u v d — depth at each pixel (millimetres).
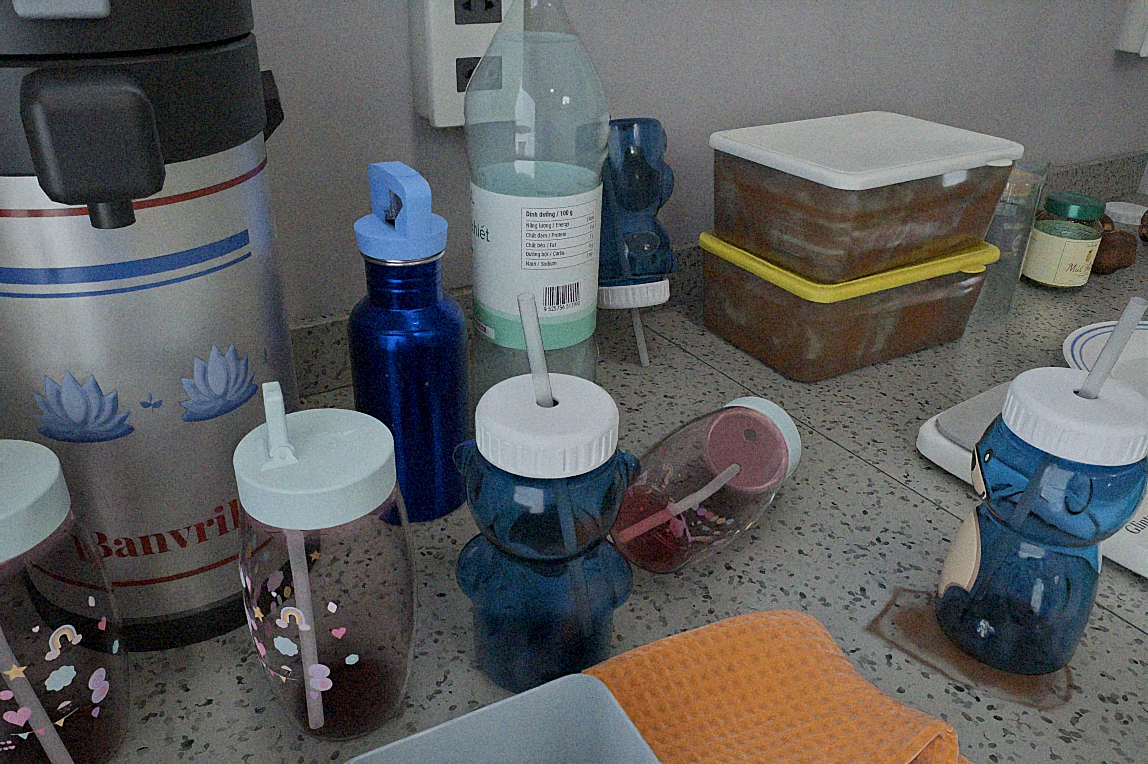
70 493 405
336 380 693
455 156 689
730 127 834
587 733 348
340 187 649
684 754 391
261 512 340
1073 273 916
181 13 340
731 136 732
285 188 627
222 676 438
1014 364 779
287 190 628
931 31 932
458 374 520
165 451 405
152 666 442
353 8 601
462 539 539
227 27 364
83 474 399
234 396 418
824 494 594
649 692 409
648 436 652
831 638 438
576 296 556
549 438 365
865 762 389
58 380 376
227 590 456
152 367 385
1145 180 1339
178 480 414
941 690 447
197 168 368
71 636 344
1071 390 416
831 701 413
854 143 725
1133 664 467
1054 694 447
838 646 437
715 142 730
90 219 316
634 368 747
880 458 636
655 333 810
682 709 409
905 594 509
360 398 519
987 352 799
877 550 544
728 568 524
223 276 394
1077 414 396
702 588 508
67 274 355
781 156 679
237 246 397
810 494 594
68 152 292
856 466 626
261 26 574
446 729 315
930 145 728
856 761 390
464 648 461
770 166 686
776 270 713
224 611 456
